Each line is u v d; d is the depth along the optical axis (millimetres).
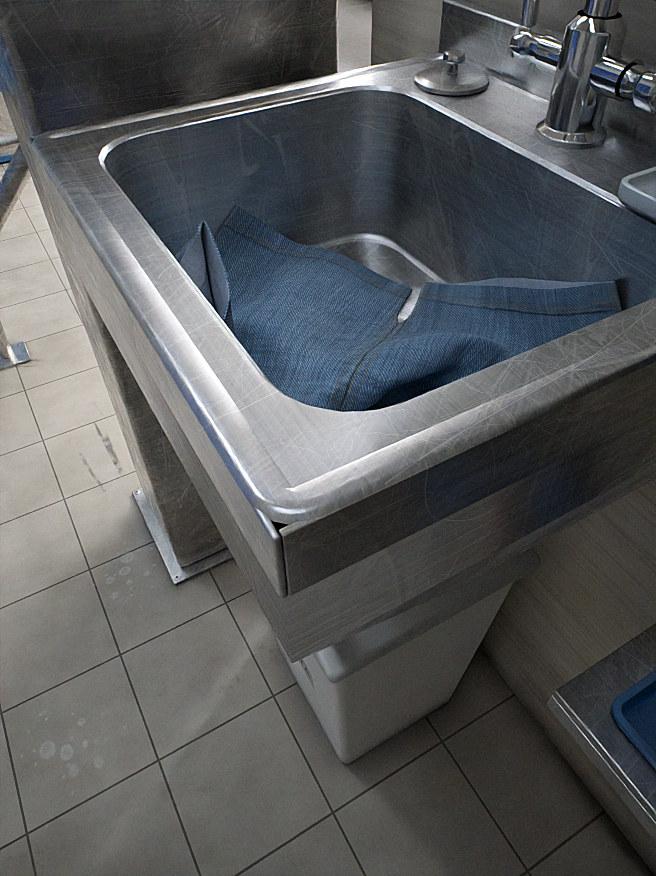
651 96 423
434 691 959
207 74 694
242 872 904
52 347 1729
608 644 793
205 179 569
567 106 475
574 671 885
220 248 608
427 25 671
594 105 471
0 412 1556
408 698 906
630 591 720
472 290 576
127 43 638
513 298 541
